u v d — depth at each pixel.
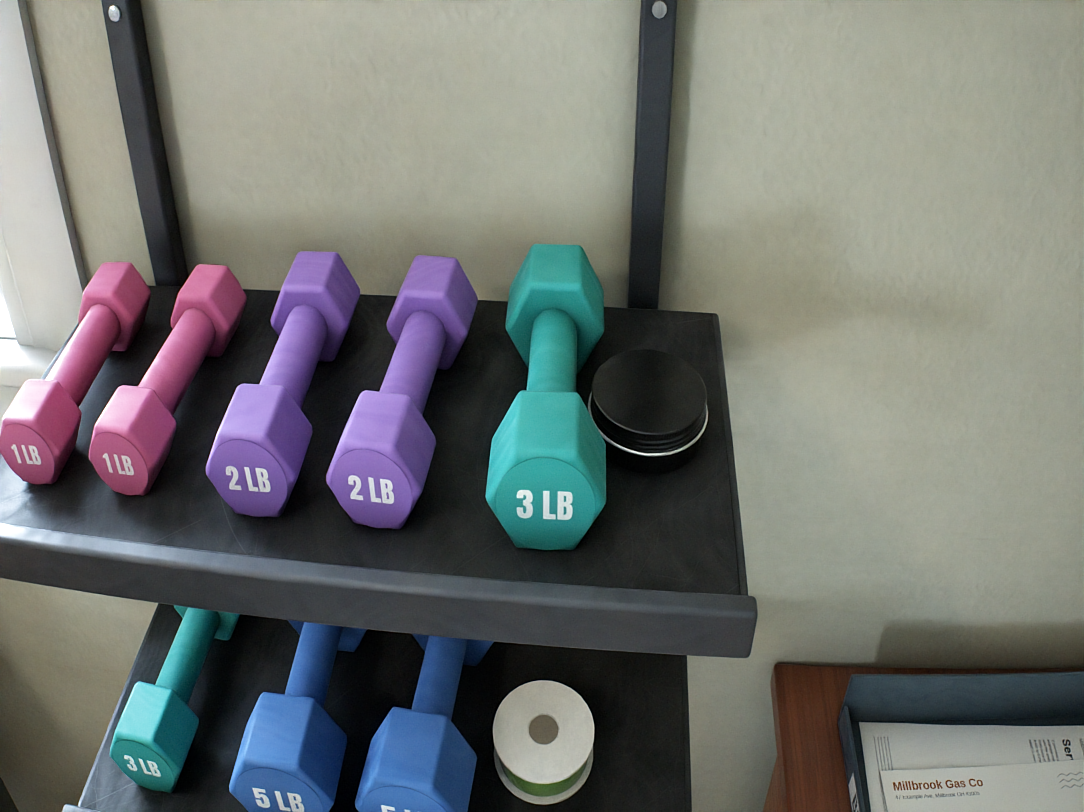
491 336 0.606
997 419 0.676
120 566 0.451
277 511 0.485
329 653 0.679
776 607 0.795
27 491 0.501
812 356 0.665
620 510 0.494
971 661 0.813
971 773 0.724
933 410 0.678
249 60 0.589
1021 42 0.534
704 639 0.436
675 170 0.604
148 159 0.609
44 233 0.653
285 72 0.592
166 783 0.627
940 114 0.565
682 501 0.499
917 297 0.632
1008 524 0.727
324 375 0.578
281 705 0.613
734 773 0.921
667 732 0.682
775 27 0.550
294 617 0.455
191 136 0.620
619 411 0.511
